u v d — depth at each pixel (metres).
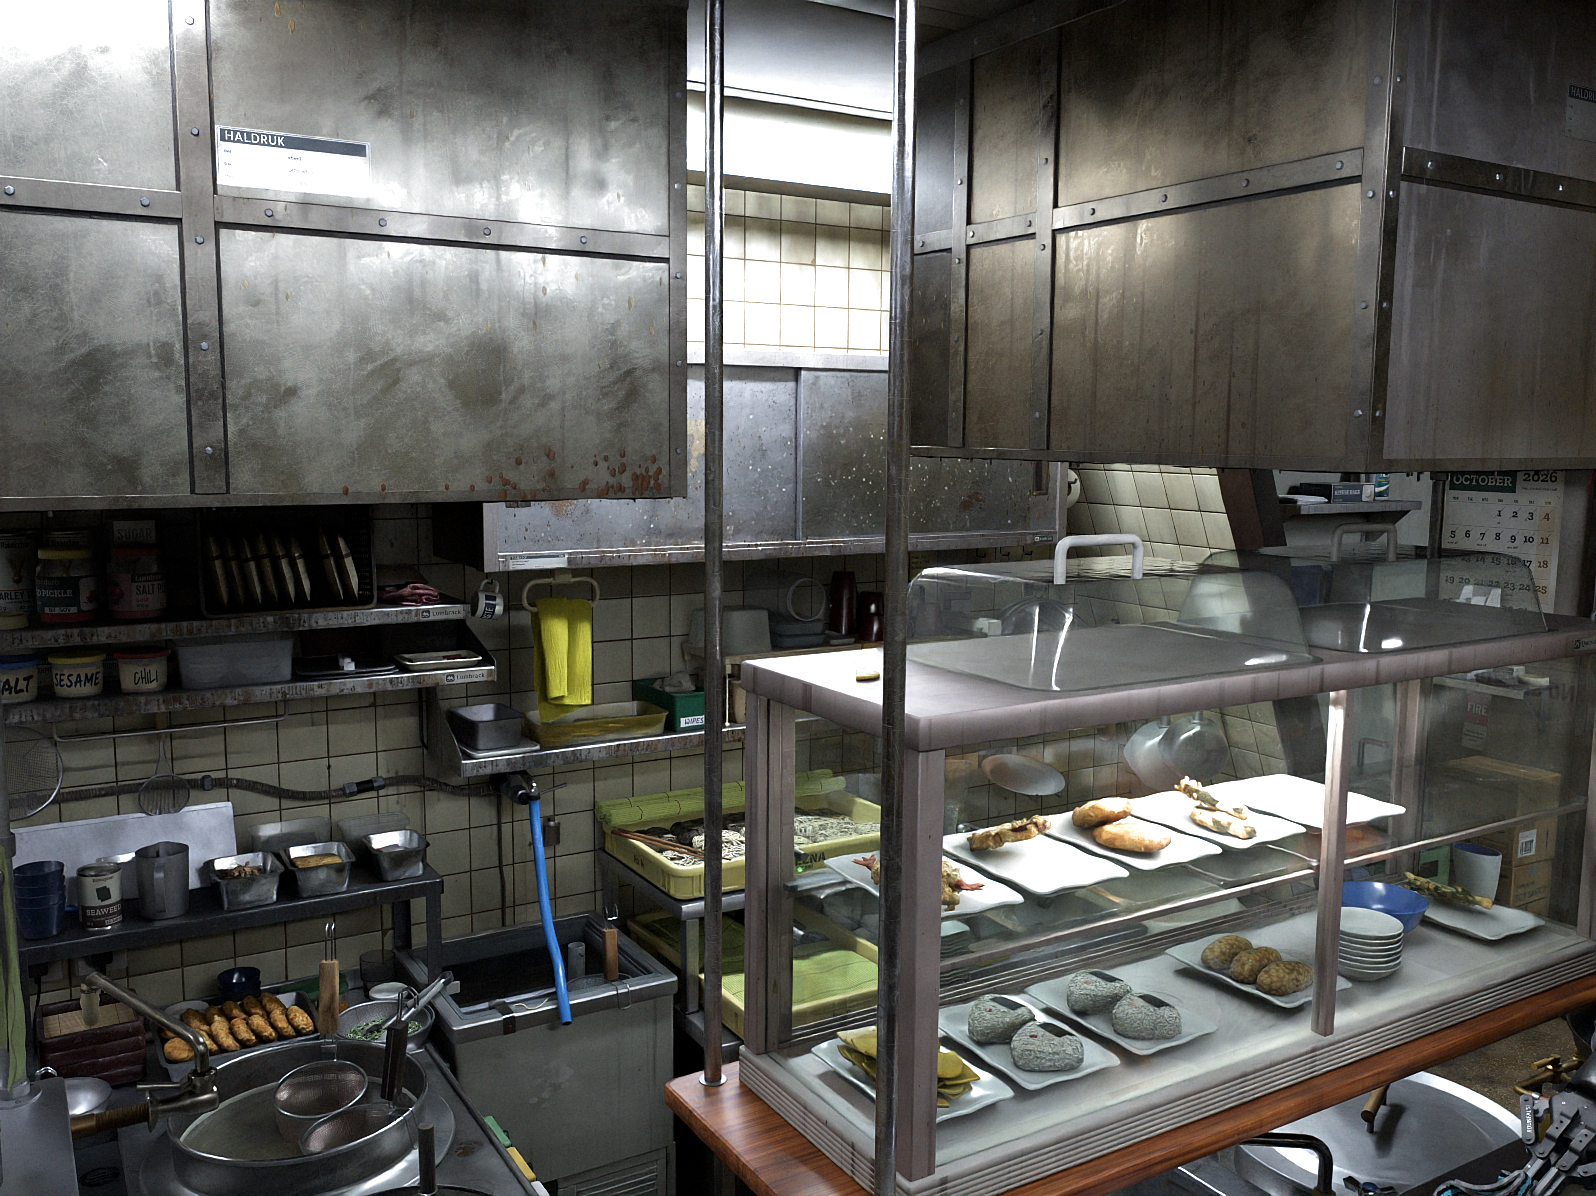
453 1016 2.582
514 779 2.900
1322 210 1.396
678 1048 2.986
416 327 1.524
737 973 2.883
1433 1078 2.229
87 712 2.294
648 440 1.689
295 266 1.450
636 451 1.682
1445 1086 2.211
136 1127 2.203
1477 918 1.818
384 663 2.612
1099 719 1.224
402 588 2.693
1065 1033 1.263
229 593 2.461
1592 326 1.556
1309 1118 2.072
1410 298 1.376
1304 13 1.401
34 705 2.261
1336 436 1.397
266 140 1.420
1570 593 4.347
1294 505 4.054
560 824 3.062
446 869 2.971
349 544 2.643
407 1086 2.275
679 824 3.119
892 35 1.911
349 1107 2.180
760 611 3.067
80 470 1.364
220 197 1.401
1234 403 1.508
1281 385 1.452
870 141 2.491
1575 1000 1.675
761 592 3.316
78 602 2.295
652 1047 2.768
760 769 1.370
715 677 1.374
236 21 1.393
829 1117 1.283
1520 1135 2.068
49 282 1.332
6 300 1.315
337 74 1.450
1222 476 3.180
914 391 2.024
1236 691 1.318
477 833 2.999
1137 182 1.614
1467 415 1.449
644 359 1.674
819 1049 1.395
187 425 1.411
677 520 2.817
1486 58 1.398
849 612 3.339
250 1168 1.946
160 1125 2.210
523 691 3.021
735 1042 2.681
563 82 1.581
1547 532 4.395
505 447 1.594
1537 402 1.515
